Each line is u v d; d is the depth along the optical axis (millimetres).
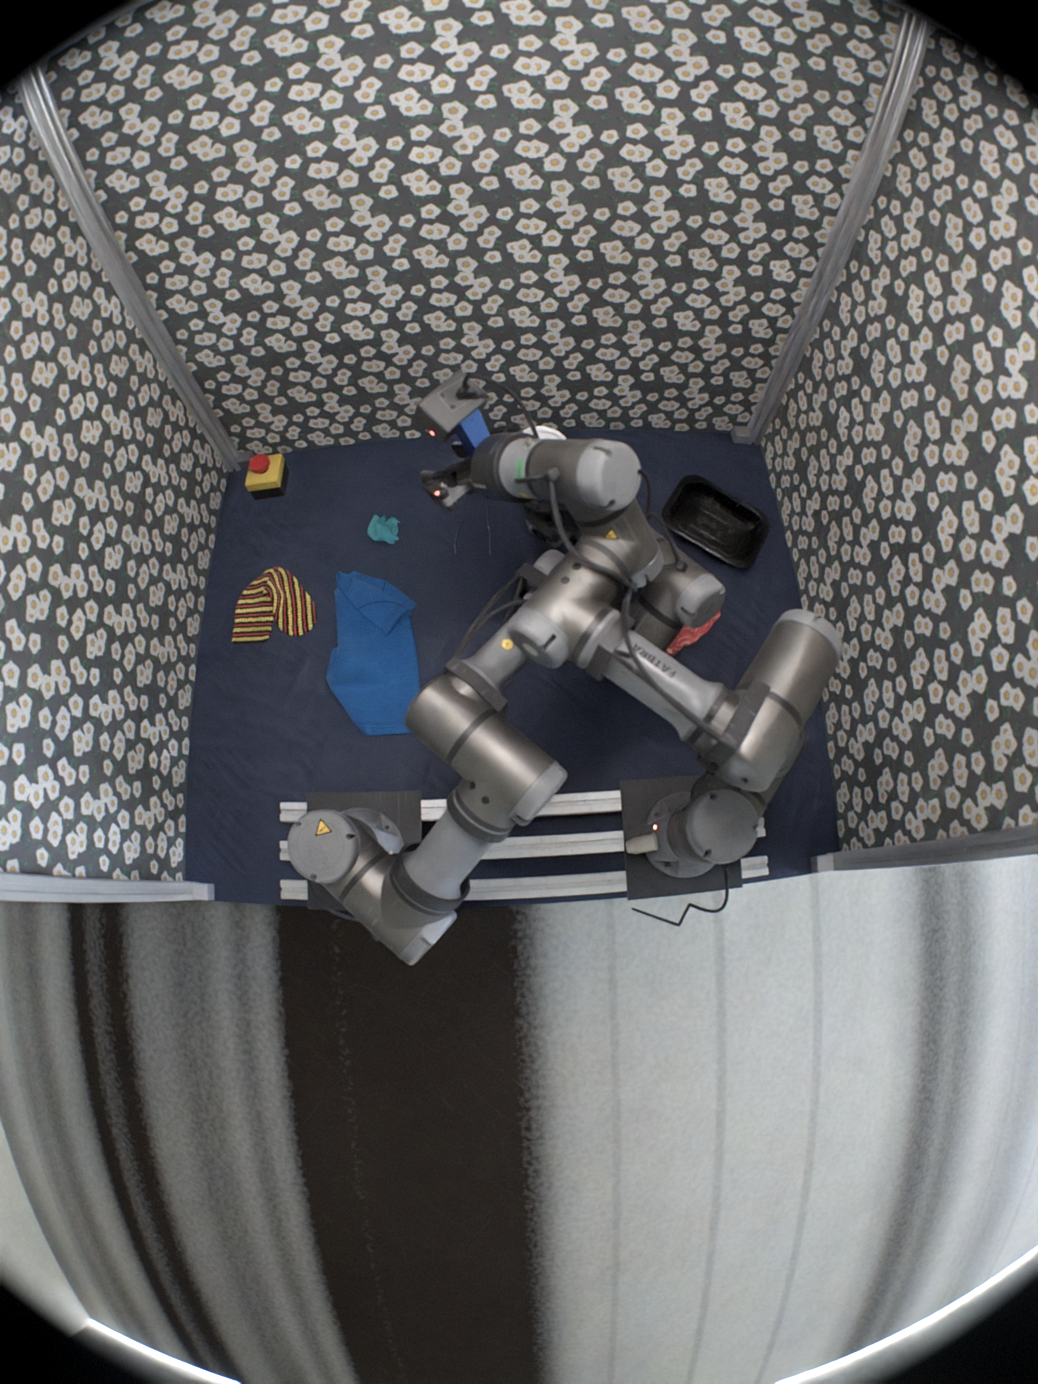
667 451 1128
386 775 953
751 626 1020
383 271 745
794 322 830
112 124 367
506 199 637
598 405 1074
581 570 557
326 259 707
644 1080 1403
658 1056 1423
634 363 963
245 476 1126
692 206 636
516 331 888
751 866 880
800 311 800
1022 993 1387
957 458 549
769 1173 1285
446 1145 1350
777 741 500
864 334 680
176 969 1485
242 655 1014
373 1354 1043
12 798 514
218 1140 1324
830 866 873
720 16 317
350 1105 1382
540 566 706
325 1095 1389
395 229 672
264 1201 1263
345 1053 1430
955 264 439
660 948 1513
